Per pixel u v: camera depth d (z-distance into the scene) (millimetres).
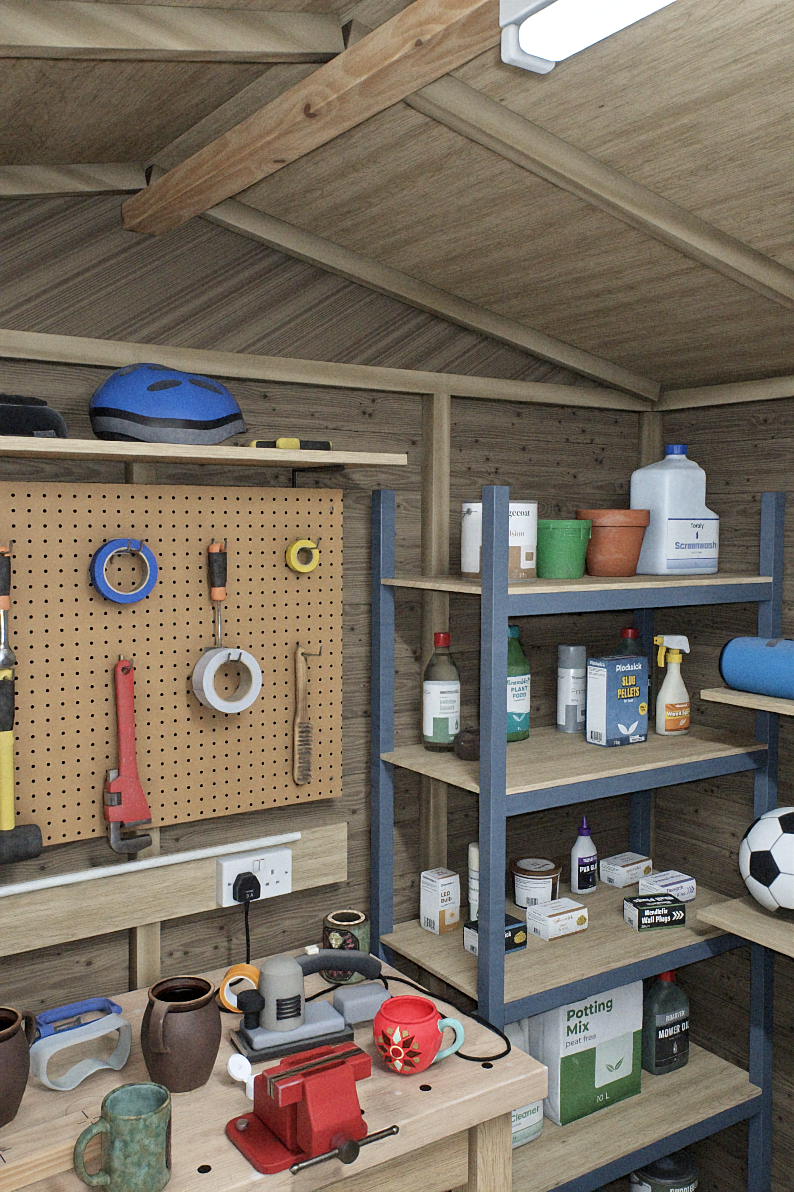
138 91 1474
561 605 1964
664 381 2577
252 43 1250
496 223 1844
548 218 1785
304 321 2137
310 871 2151
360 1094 1619
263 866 2048
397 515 2287
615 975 2097
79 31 1141
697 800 2614
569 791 2002
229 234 2038
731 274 1764
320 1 1262
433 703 2197
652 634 2623
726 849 2551
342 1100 1434
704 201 1627
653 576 2286
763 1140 2381
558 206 1734
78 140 1662
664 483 2286
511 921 2165
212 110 1626
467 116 1425
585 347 2428
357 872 2283
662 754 2204
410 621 2322
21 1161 1400
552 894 2361
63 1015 1848
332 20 1306
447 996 2438
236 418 1816
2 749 1760
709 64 1283
